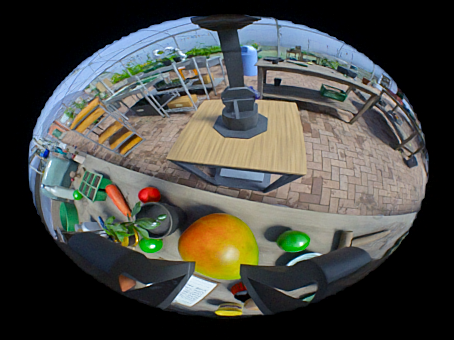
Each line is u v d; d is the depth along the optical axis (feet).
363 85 2.010
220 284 0.511
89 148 6.509
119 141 4.479
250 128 1.347
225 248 0.401
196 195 0.893
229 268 0.350
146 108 5.621
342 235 0.536
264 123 1.378
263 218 0.749
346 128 4.105
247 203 0.815
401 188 2.228
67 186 1.372
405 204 1.743
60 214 0.745
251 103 1.070
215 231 0.461
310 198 3.129
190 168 1.776
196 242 0.418
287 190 3.361
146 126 5.940
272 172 1.194
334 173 3.335
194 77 5.672
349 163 3.382
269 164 1.149
